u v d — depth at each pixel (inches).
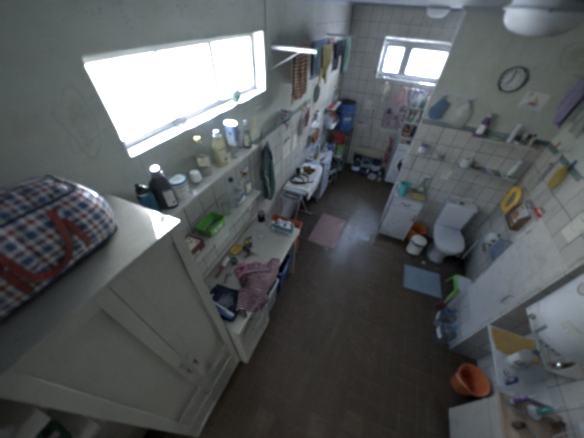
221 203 77.39
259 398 85.31
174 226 36.47
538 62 82.80
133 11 37.21
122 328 33.68
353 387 88.93
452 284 124.10
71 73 32.60
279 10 73.94
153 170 45.23
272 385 88.40
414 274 127.62
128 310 33.34
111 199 40.33
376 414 83.20
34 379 24.33
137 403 41.85
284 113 92.93
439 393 88.44
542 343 70.70
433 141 113.08
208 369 66.69
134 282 33.22
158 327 40.54
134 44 38.89
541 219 72.29
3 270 22.48
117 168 42.70
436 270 130.36
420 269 130.22
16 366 22.26
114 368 34.49
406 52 151.60
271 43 75.24
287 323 105.74
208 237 67.42
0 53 26.20
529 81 86.85
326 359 95.65
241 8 58.73
